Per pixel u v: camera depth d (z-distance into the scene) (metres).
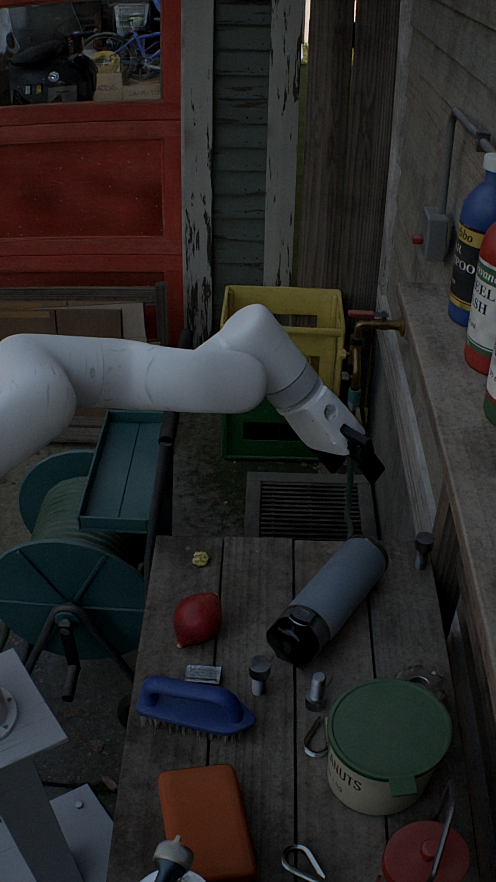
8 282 3.114
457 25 1.580
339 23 2.289
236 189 2.758
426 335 0.975
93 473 1.756
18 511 2.664
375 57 2.352
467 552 0.677
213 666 1.144
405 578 1.311
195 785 0.939
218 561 1.334
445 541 1.299
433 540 1.290
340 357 2.329
